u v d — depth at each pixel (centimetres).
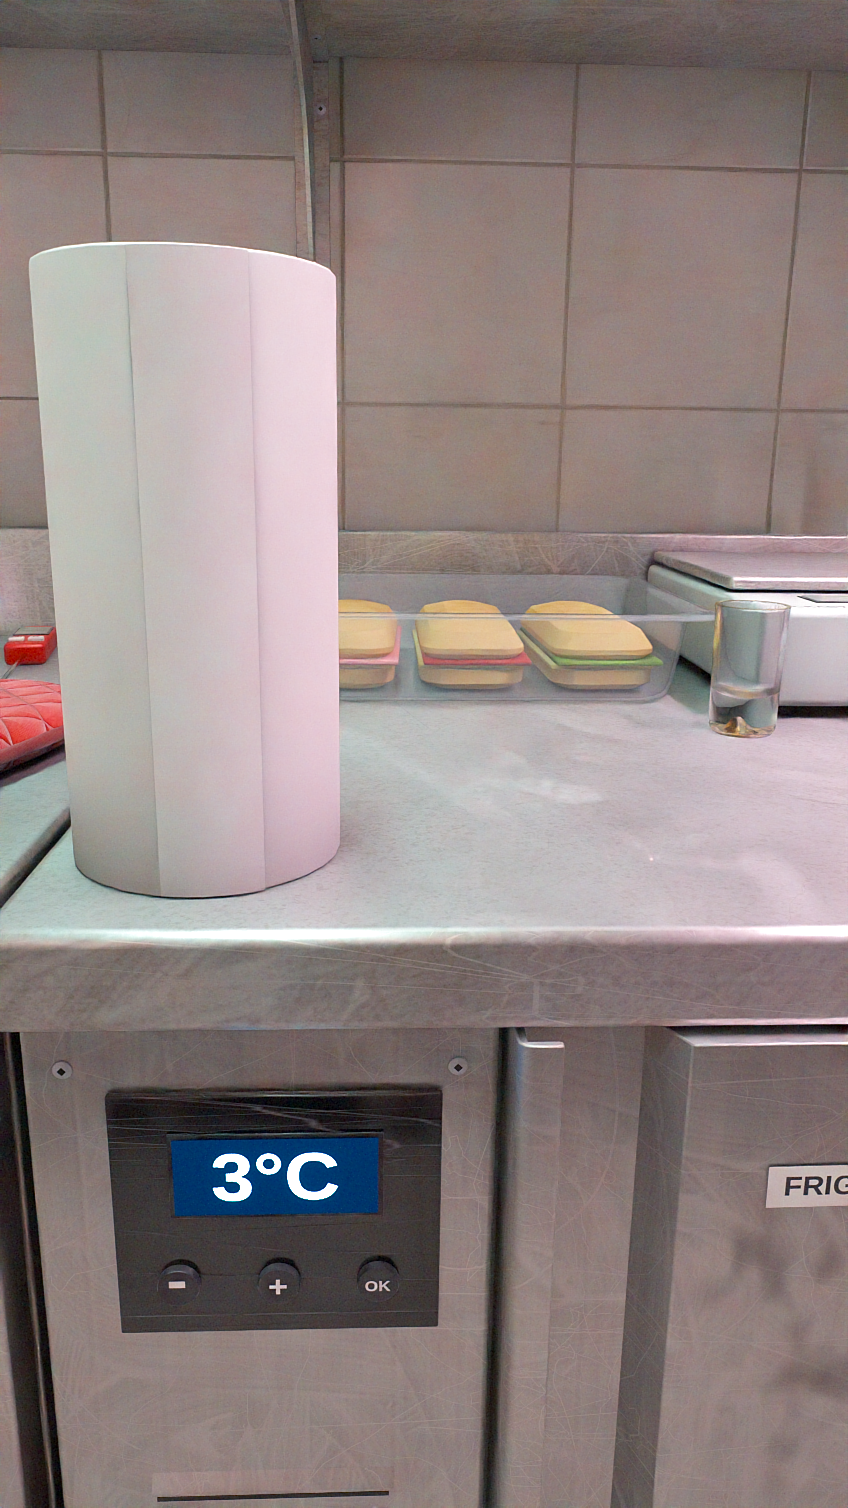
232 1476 45.6
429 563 97.3
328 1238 42.4
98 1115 41.0
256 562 37.8
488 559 97.4
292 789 40.9
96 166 90.9
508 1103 41.3
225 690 38.2
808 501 100.5
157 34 84.5
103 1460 45.2
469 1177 42.4
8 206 91.4
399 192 92.3
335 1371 44.5
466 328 95.4
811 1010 38.8
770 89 91.4
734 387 97.6
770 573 78.1
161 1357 44.0
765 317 96.1
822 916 39.3
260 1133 40.9
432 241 93.4
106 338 35.3
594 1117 41.7
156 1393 44.5
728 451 99.0
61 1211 42.0
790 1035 39.3
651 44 85.2
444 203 92.7
